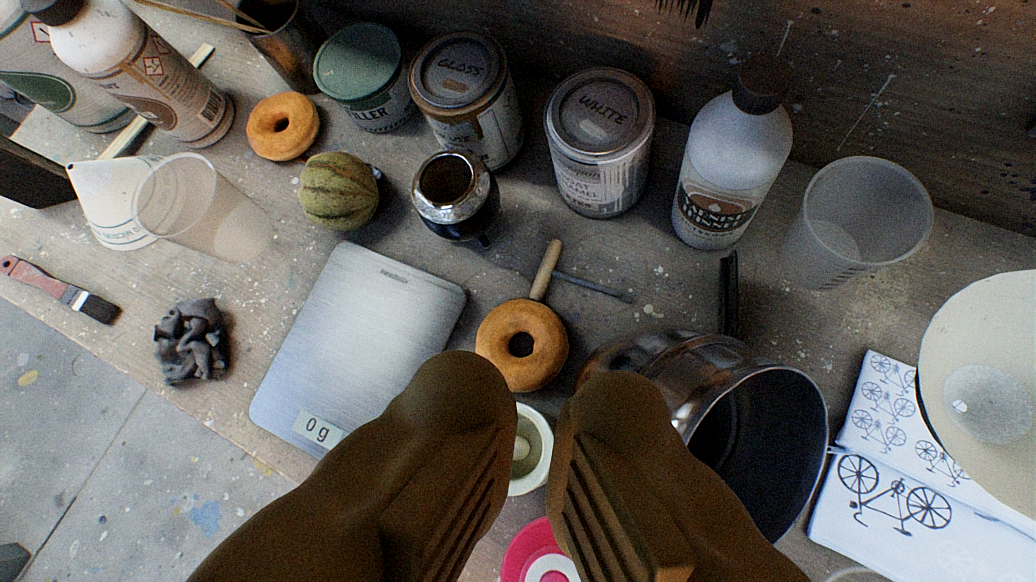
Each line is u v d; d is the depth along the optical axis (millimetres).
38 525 1581
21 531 1584
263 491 1506
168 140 763
